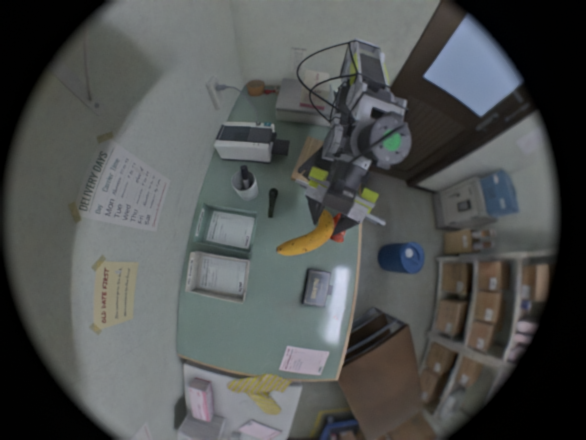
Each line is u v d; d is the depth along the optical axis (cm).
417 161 109.2
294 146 55.9
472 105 40.9
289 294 43.5
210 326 40.3
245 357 38.0
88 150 13.0
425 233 129.4
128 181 22.7
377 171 140.1
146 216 29.0
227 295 42.7
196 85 34.4
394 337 68.2
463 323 74.8
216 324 40.6
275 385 35.1
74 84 6.4
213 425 24.7
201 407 26.9
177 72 25.4
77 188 12.5
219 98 46.1
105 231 18.6
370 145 15.5
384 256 112.1
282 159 54.4
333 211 49.9
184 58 25.1
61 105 6.2
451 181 108.3
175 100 29.1
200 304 42.0
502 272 50.0
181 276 45.5
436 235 128.9
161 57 18.9
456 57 25.0
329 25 33.7
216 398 32.6
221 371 38.1
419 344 100.0
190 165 43.9
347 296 43.4
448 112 53.9
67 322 8.5
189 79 30.6
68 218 11.4
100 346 13.1
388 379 59.8
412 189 141.3
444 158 88.7
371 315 111.1
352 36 36.0
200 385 31.4
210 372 36.0
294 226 48.5
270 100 62.8
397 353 65.0
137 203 26.0
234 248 46.2
